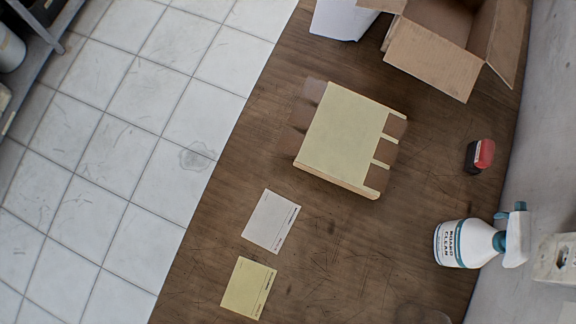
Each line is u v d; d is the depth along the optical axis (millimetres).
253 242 645
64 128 1506
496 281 603
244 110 689
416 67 621
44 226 1418
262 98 696
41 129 1496
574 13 612
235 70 1619
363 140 654
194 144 1541
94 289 1391
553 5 710
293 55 718
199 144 1543
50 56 1565
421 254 664
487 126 727
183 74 1596
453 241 590
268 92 699
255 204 658
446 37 755
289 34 727
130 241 1443
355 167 643
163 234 1461
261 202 659
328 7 746
